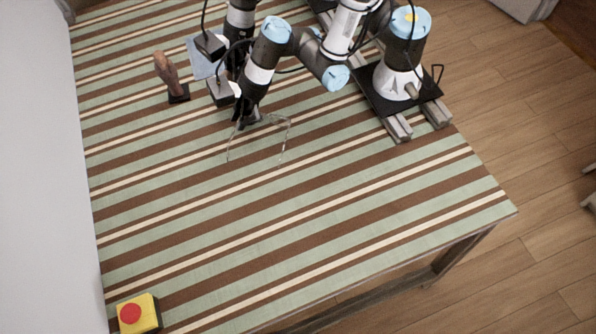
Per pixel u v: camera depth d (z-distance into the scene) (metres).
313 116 1.048
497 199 0.900
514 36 2.188
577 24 2.205
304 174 0.961
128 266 0.872
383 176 0.946
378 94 1.013
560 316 1.468
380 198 0.918
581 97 1.957
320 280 0.832
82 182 0.953
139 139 1.042
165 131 1.051
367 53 1.149
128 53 1.207
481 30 2.225
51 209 0.761
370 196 0.922
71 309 0.700
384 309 1.517
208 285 0.841
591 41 2.135
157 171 0.990
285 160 0.984
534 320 1.466
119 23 1.279
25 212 0.673
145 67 1.172
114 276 0.862
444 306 1.510
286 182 0.953
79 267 0.785
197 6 1.297
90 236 0.887
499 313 1.486
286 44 0.825
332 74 0.810
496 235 1.636
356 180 0.945
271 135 1.025
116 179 0.985
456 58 2.130
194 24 1.254
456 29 2.239
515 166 1.788
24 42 0.925
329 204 0.917
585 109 1.920
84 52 1.222
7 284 0.571
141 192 0.963
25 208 0.677
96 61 1.198
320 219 0.900
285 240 0.880
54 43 1.109
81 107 1.110
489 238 1.631
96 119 1.085
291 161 0.982
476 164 0.948
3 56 0.809
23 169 0.716
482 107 1.961
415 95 0.942
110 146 1.037
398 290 1.334
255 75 0.862
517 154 1.818
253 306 0.814
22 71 0.858
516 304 1.498
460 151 0.968
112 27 1.272
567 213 1.664
